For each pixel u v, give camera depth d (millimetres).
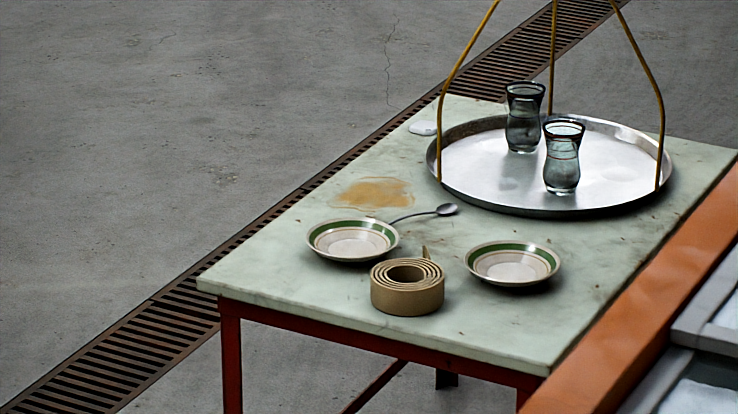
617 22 4425
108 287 3224
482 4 4533
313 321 2211
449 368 2146
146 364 2992
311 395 2908
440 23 4412
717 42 4309
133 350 3047
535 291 2215
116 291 3211
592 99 3993
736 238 1479
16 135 3813
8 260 3314
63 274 3267
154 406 2876
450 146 2588
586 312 2169
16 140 3790
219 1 4548
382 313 2166
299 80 4085
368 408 2874
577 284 2231
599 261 2285
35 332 3081
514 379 2111
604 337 1327
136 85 4058
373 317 2158
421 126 2636
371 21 4422
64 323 3109
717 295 1394
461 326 2139
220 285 2232
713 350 1340
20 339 3060
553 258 2249
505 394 2911
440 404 2885
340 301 2192
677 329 1348
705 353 1353
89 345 3045
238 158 3712
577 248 2316
